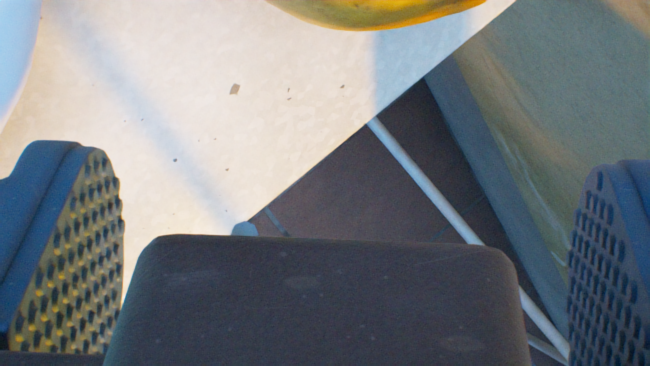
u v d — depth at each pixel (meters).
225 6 0.337
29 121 0.324
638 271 0.129
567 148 1.160
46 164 0.147
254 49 0.351
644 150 0.962
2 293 0.125
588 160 1.126
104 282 0.162
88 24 0.316
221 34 0.342
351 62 0.375
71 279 0.145
